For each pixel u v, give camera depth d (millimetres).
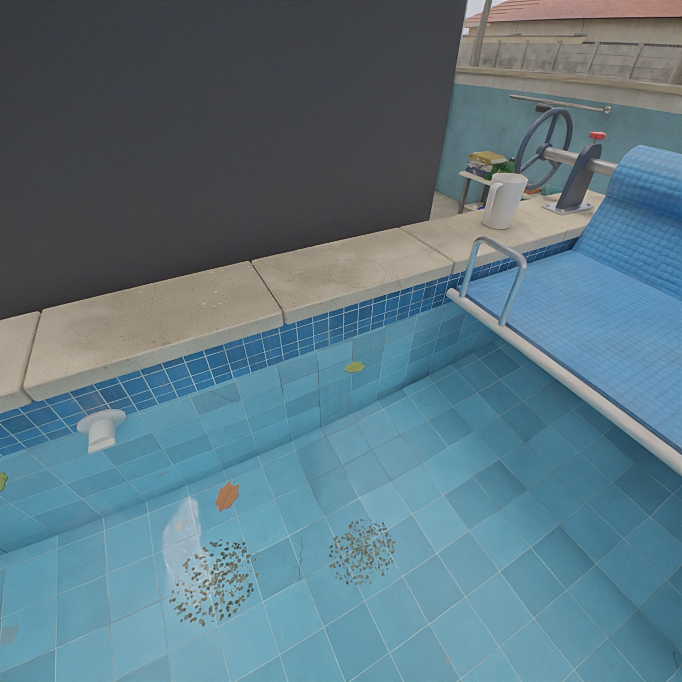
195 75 769
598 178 2546
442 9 948
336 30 854
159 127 793
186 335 755
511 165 3025
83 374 680
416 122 1122
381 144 1107
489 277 1135
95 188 799
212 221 984
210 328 774
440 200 3883
